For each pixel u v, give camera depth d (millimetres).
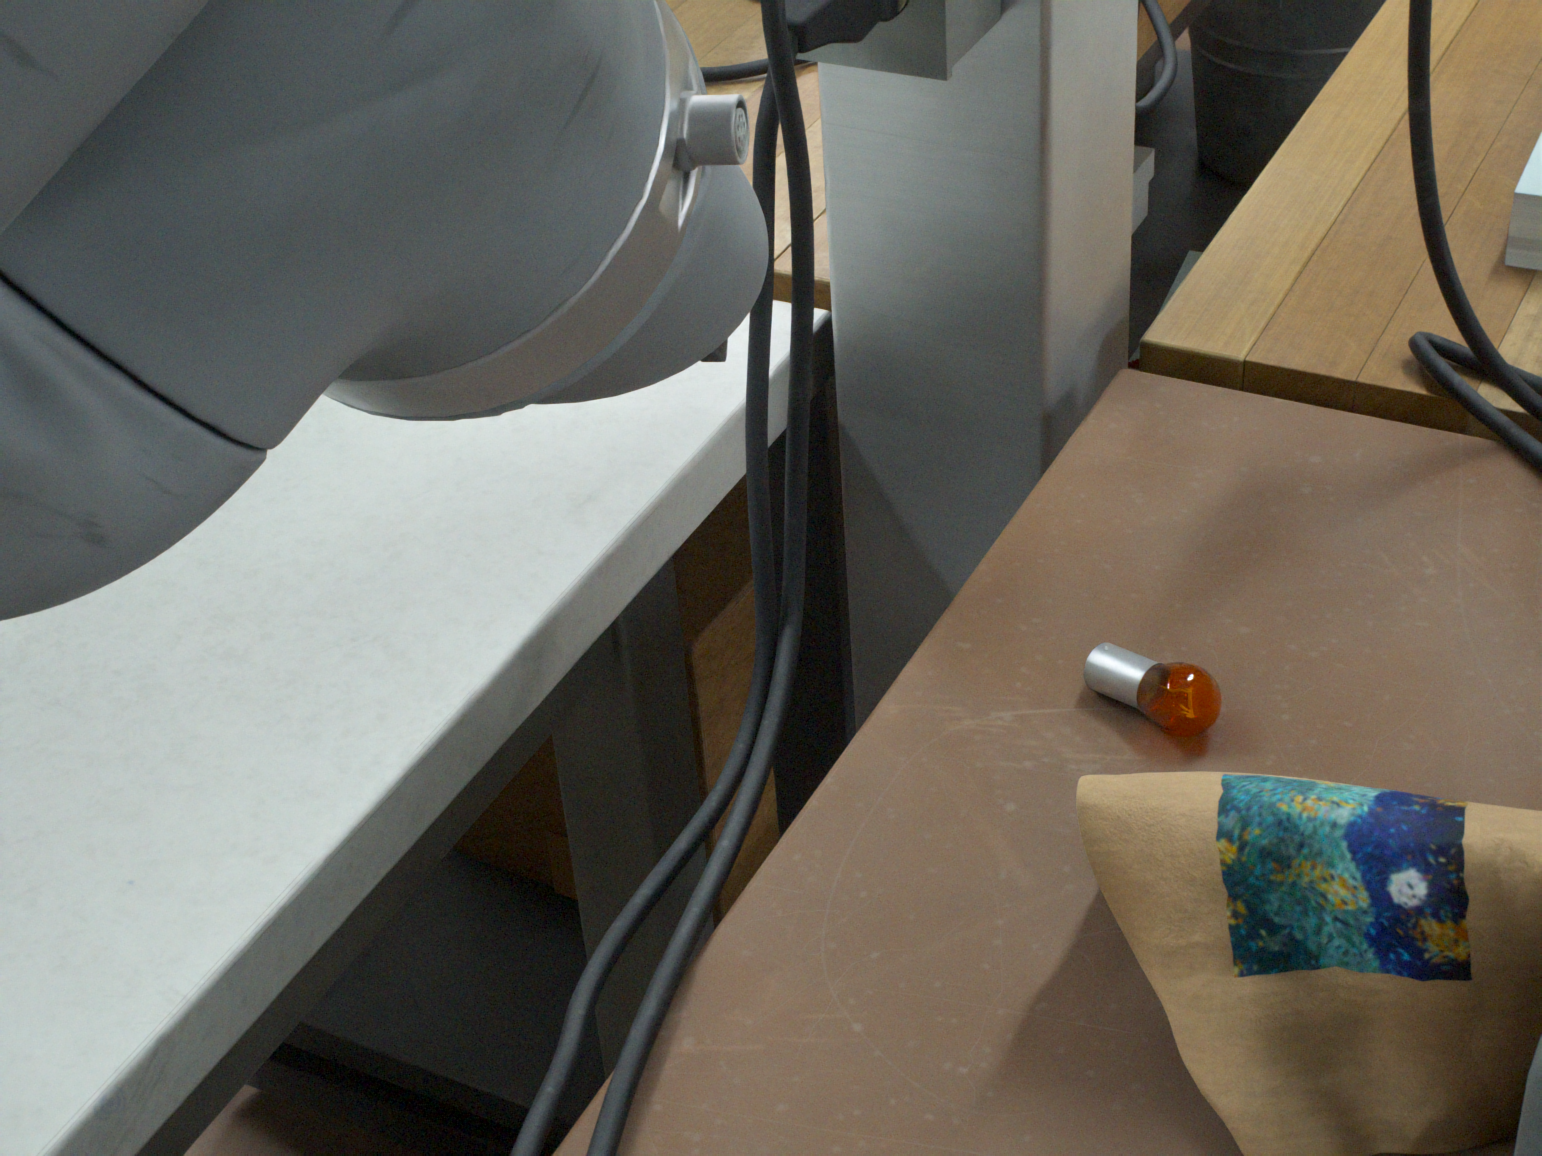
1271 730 717
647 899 705
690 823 729
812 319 738
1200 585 779
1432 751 705
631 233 312
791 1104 611
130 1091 639
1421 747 707
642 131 303
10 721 762
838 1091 613
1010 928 657
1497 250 945
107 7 178
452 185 267
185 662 782
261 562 826
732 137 317
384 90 248
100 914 686
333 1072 1649
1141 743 716
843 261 884
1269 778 590
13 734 757
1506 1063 575
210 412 265
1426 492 813
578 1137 606
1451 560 781
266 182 248
